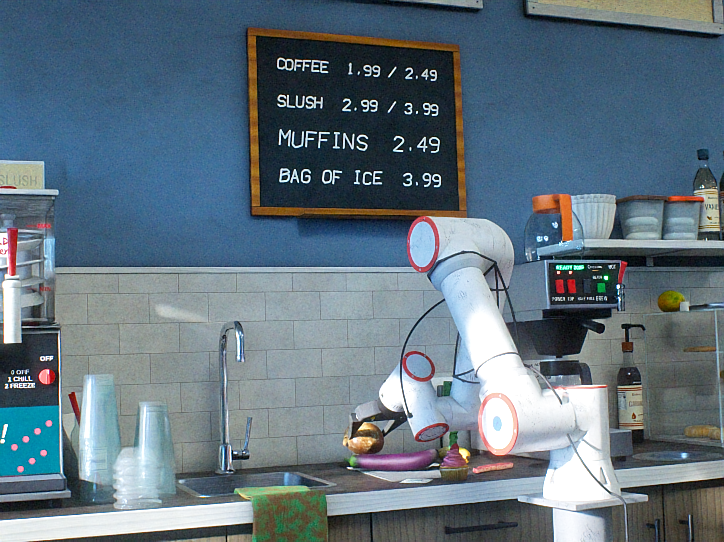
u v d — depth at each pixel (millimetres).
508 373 1976
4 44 2558
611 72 3201
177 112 2702
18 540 1900
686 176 3272
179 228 2680
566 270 2517
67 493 2031
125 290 2605
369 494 2152
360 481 2332
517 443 1917
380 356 2837
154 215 2660
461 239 2147
